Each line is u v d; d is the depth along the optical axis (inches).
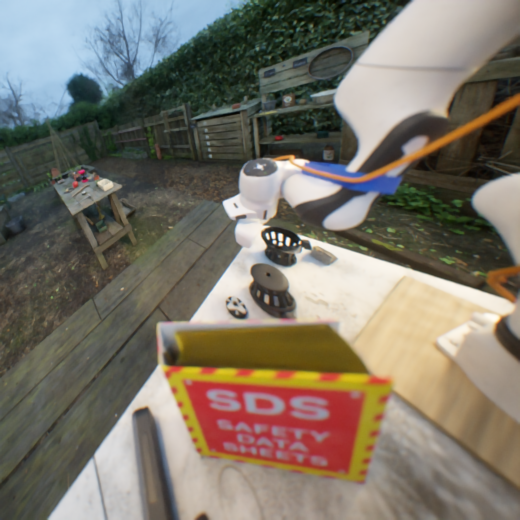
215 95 162.18
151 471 10.93
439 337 13.18
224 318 18.81
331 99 71.15
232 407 9.09
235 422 9.61
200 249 59.71
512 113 36.01
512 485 8.75
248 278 21.79
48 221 122.39
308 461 9.86
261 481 10.72
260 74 95.66
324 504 9.67
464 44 7.84
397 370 12.46
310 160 89.32
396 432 10.80
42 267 77.23
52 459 29.45
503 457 9.18
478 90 38.03
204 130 124.19
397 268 18.12
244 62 131.30
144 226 81.87
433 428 10.58
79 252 78.90
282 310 16.81
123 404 32.63
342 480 10.06
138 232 79.02
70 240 90.46
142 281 55.52
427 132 9.01
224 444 10.82
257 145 99.65
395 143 9.59
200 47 156.80
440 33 8.09
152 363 36.64
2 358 46.90
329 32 95.03
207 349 9.17
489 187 9.97
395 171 10.23
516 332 9.58
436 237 41.46
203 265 53.78
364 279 18.14
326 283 18.83
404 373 12.27
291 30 104.20
